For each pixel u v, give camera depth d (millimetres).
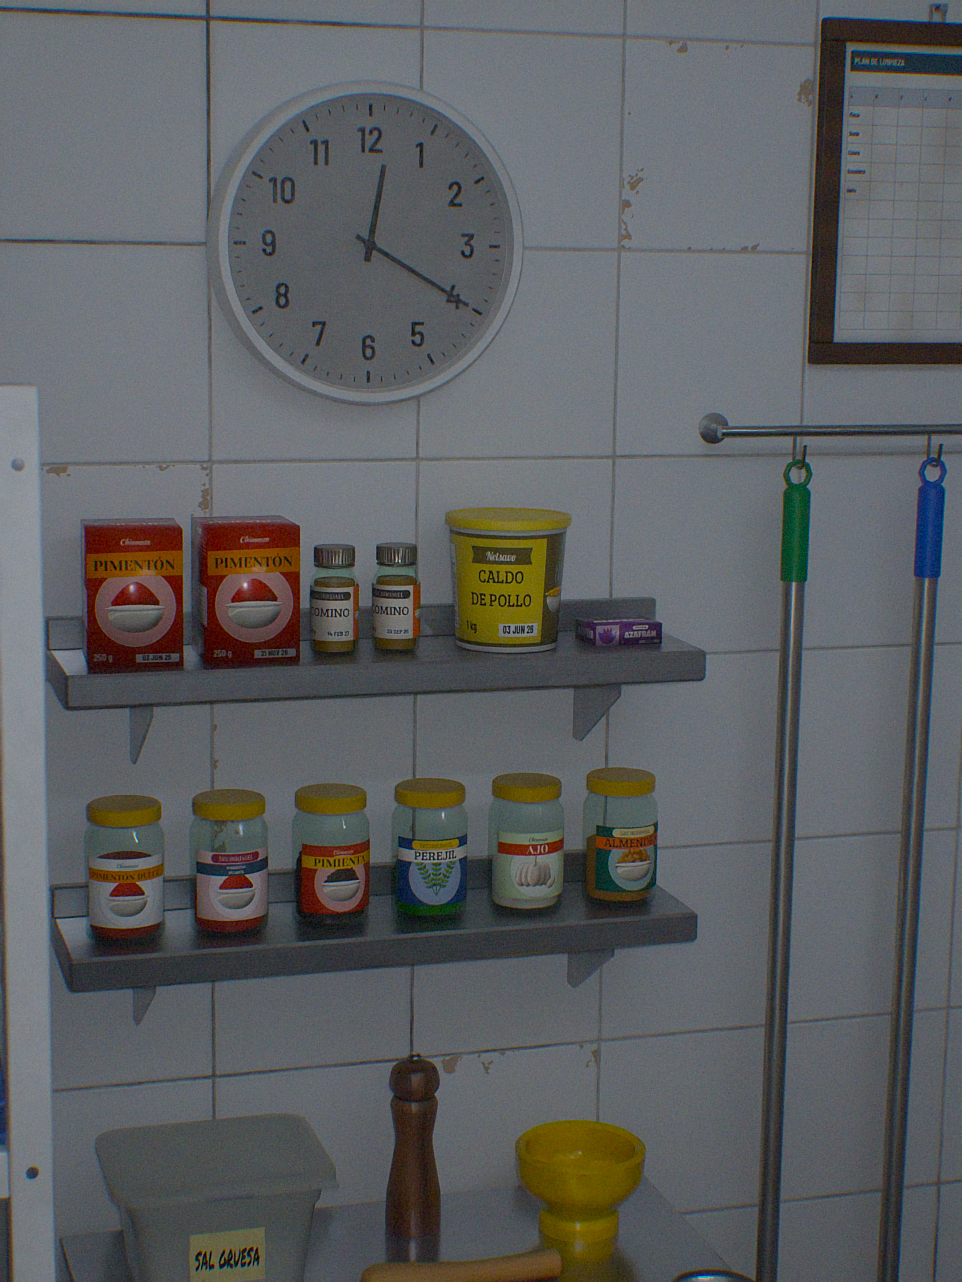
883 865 2435
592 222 2218
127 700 2010
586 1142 2294
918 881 2378
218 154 2101
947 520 2388
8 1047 1436
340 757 2235
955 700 2427
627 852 2209
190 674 2023
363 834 2256
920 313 2329
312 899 2131
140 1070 2229
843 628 2373
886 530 2369
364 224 2124
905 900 2380
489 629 2130
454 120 2115
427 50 2142
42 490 2106
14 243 2061
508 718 2280
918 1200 2521
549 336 2225
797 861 2404
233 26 2085
